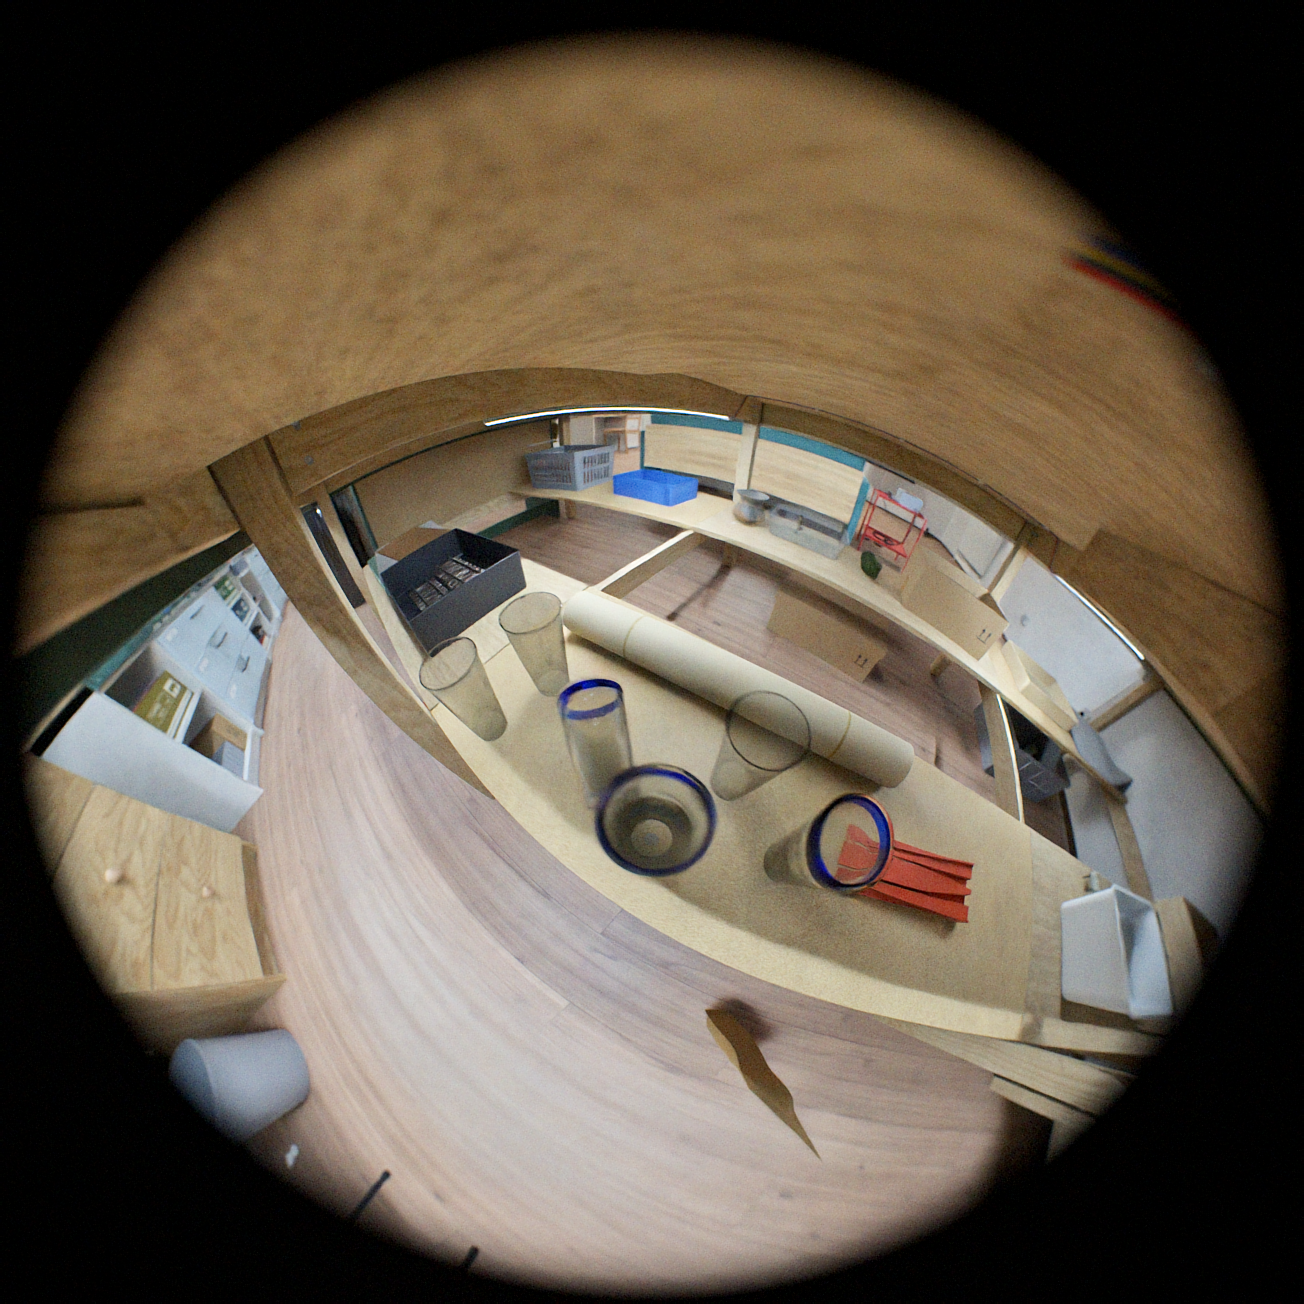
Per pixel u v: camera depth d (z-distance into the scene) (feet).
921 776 1.079
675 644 1.361
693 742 1.287
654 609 3.705
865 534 5.277
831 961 0.568
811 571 2.416
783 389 1.371
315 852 1.184
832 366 0.306
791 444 4.982
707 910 0.794
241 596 2.125
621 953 1.312
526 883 1.616
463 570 2.160
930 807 0.948
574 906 1.542
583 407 1.128
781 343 0.273
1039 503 0.552
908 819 0.935
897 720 2.614
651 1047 0.760
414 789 1.962
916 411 0.639
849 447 2.317
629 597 3.863
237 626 1.752
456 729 1.253
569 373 0.914
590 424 11.466
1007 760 1.112
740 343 0.323
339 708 2.387
